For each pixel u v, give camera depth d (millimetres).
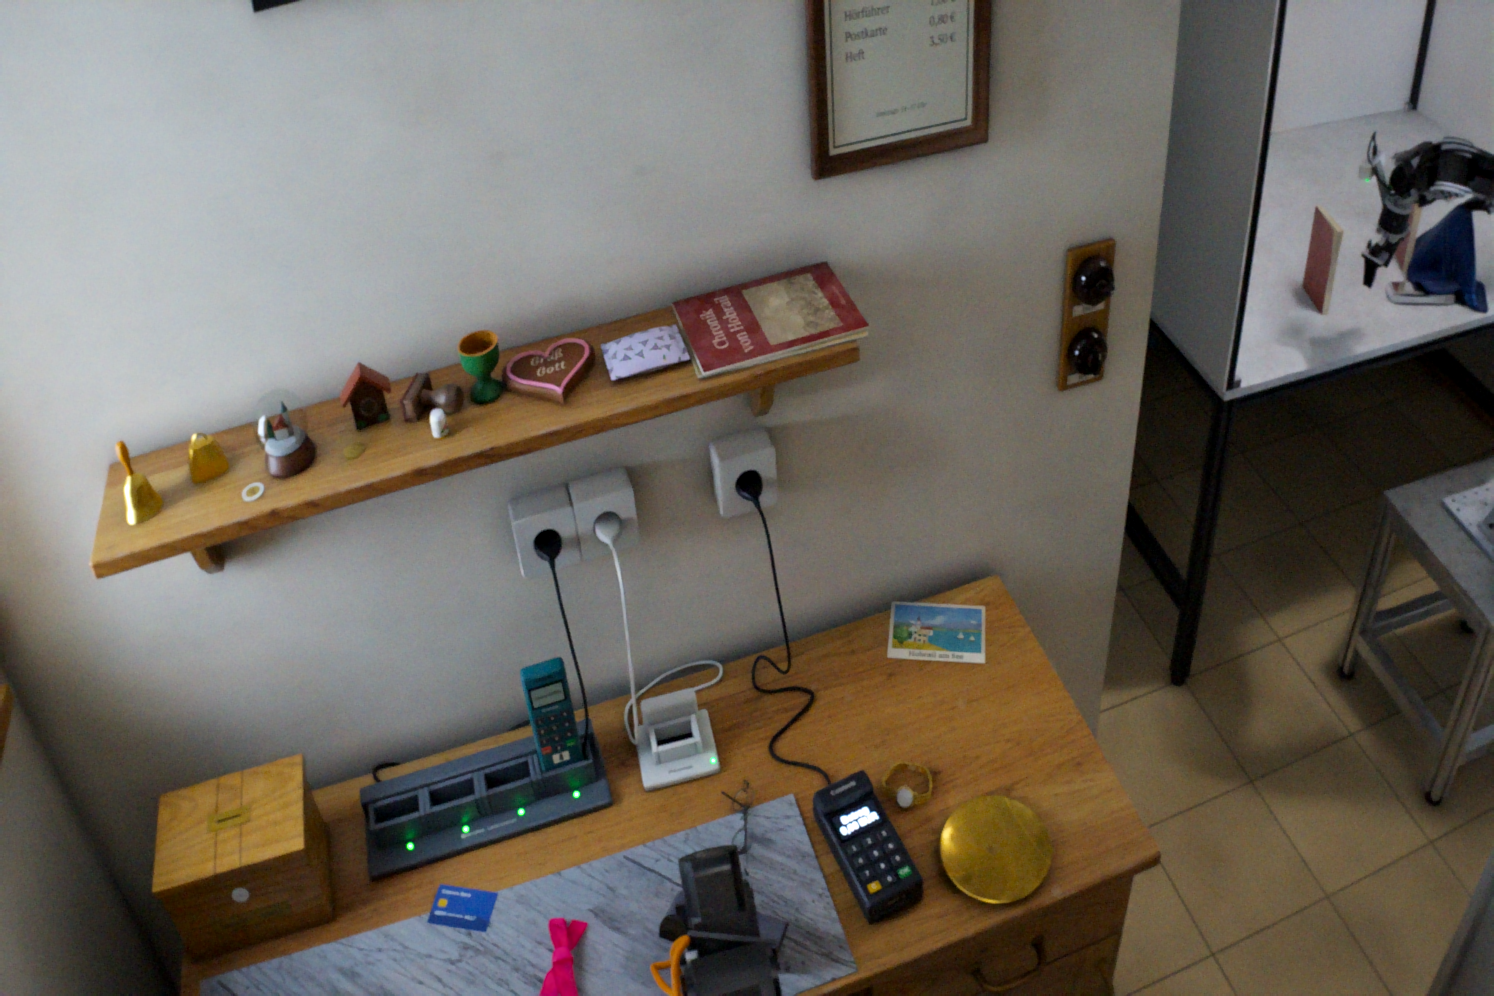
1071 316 1719
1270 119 2093
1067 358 1755
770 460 1627
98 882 1599
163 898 1411
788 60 1405
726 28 1361
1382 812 2539
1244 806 2590
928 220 1576
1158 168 1655
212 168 1240
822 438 1694
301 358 1383
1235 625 2977
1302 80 3165
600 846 1594
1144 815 2599
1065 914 1548
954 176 1556
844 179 1507
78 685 1488
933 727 1705
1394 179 2222
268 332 1353
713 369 1391
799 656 1818
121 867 1658
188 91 1192
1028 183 1598
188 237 1267
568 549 1590
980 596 1883
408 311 1401
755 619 1820
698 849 1581
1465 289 2557
